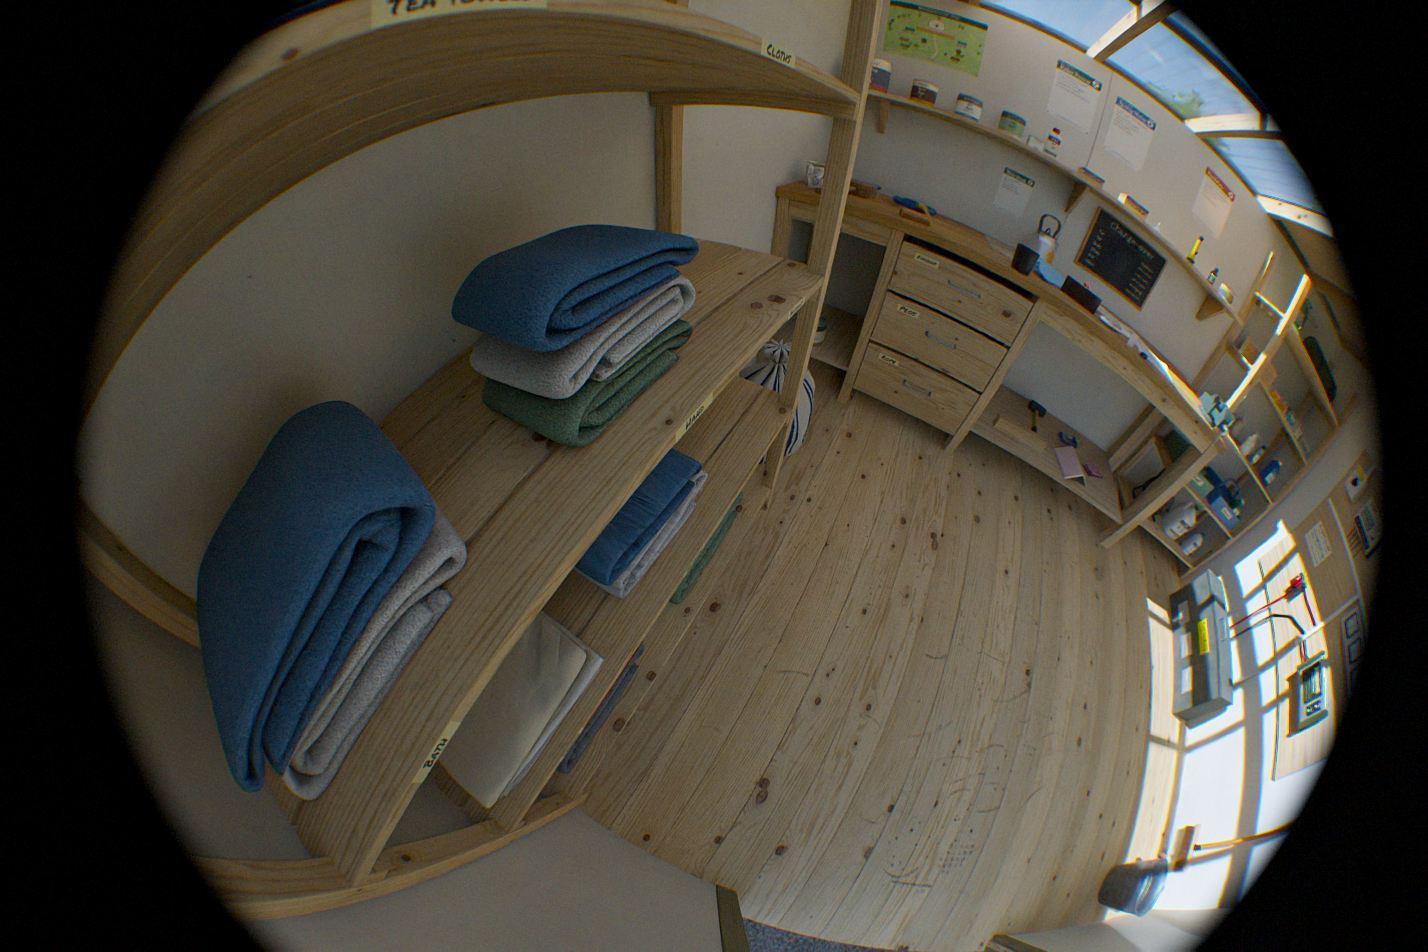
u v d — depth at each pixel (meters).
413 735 0.183
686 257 0.351
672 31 0.104
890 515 1.359
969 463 1.555
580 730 0.495
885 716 0.939
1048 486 1.520
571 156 0.423
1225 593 0.757
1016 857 0.580
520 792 0.411
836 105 0.362
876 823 0.741
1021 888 0.490
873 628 1.104
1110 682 0.915
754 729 0.917
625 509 0.598
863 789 0.809
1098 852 0.464
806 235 1.581
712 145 0.683
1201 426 0.638
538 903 0.278
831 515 1.344
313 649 0.128
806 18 0.539
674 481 0.636
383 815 0.132
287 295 0.173
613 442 0.362
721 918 0.453
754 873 0.659
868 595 1.170
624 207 0.596
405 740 0.178
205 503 0.127
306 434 0.178
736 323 0.504
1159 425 1.125
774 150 0.920
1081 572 1.233
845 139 0.416
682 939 0.336
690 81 0.317
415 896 0.141
